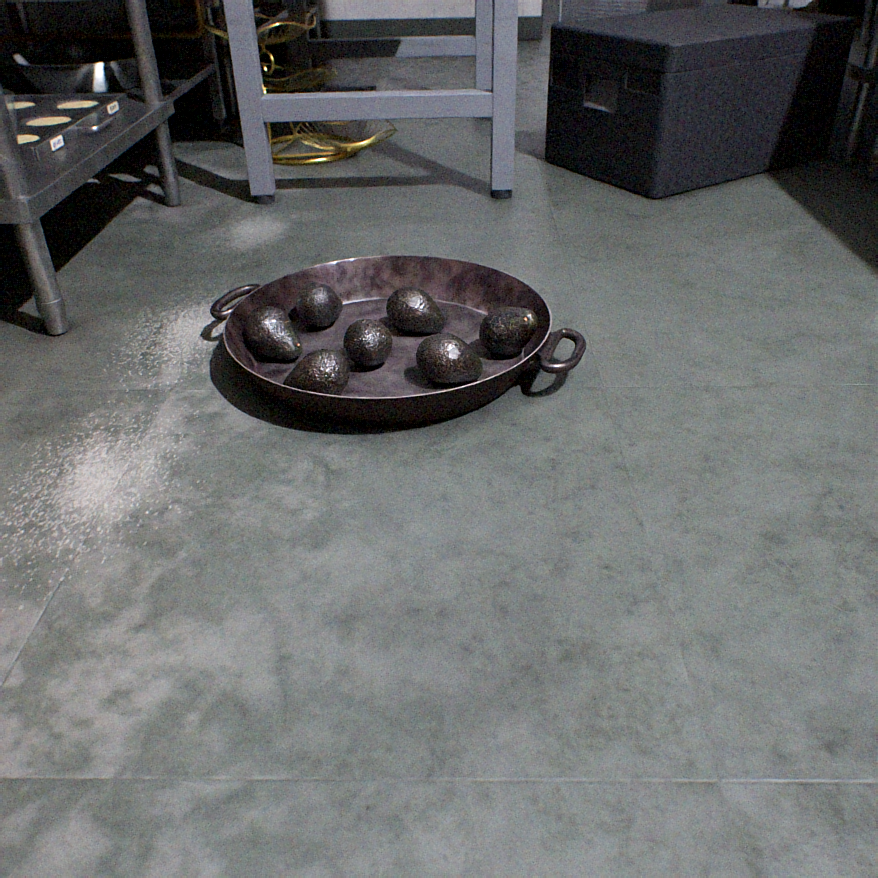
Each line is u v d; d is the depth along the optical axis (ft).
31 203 3.896
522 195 6.106
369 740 2.202
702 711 2.259
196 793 2.081
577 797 2.052
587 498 3.058
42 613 2.617
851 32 6.259
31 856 1.952
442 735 2.211
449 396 3.364
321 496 3.099
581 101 6.263
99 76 6.312
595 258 5.039
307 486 3.153
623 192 6.120
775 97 6.131
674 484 3.119
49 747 2.203
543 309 3.995
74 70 6.209
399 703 2.300
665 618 2.549
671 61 5.464
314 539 2.893
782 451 3.287
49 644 2.508
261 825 2.006
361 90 9.494
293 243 5.356
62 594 2.687
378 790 2.079
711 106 5.818
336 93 5.742
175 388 3.802
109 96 5.544
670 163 5.854
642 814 2.011
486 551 2.823
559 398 3.662
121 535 2.931
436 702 2.301
